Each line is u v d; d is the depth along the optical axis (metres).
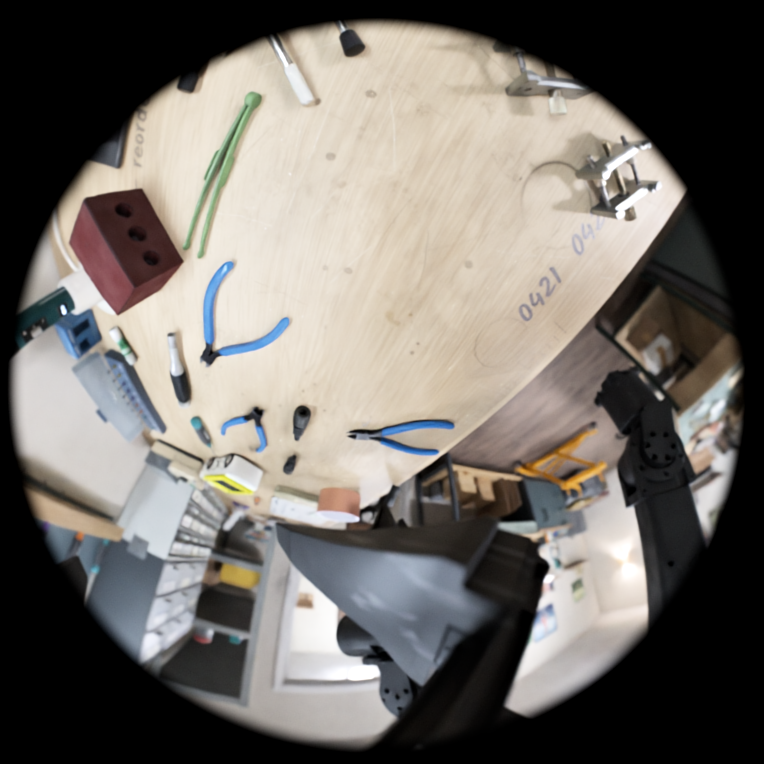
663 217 0.065
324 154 0.086
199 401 0.247
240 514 0.939
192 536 0.452
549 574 2.005
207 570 0.638
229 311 0.159
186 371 0.209
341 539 0.057
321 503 0.395
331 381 0.210
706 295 0.344
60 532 0.112
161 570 0.267
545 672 0.873
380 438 0.269
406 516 2.022
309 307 0.158
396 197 0.104
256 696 0.533
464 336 0.169
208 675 0.331
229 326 0.169
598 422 1.690
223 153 0.075
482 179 0.090
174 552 0.327
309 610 2.381
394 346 0.180
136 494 0.335
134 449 0.343
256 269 0.135
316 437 0.282
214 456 0.371
